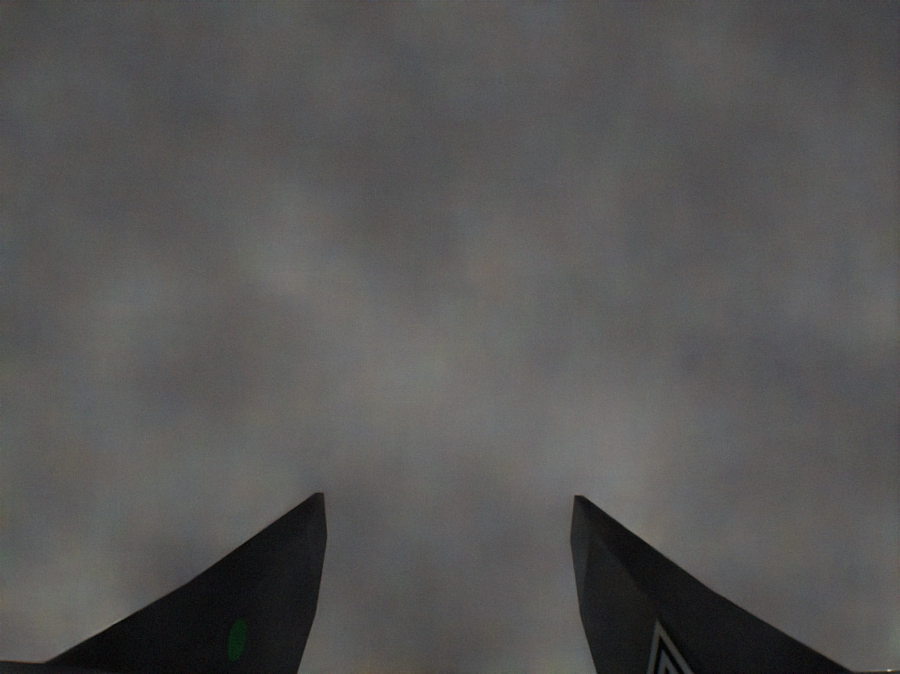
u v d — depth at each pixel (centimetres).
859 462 24.0
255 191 25.4
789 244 26.0
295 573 10.2
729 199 26.3
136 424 23.1
